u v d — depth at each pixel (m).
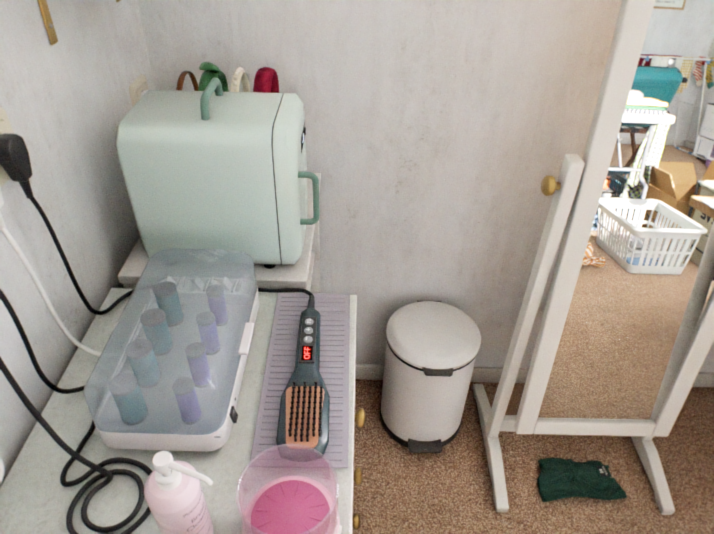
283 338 0.842
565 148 1.253
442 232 1.406
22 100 0.710
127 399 0.641
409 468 1.515
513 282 1.509
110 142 0.971
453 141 1.246
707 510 1.435
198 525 0.559
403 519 1.400
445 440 1.559
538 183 1.312
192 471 0.501
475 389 1.704
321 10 1.073
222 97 0.896
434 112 1.203
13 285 0.703
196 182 0.849
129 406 0.649
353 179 1.312
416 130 1.230
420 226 1.395
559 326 1.206
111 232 0.986
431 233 1.408
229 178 0.844
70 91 0.829
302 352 0.777
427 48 1.117
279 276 0.965
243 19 1.085
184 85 1.171
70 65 0.826
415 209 1.363
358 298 1.553
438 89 1.170
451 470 1.513
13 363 0.707
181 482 0.529
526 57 1.125
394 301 1.559
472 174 1.299
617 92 0.936
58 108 0.797
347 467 0.675
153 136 0.808
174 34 1.104
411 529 1.380
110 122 0.969
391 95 1.180
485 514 1.416
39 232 0.759
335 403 0.749
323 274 1.499
